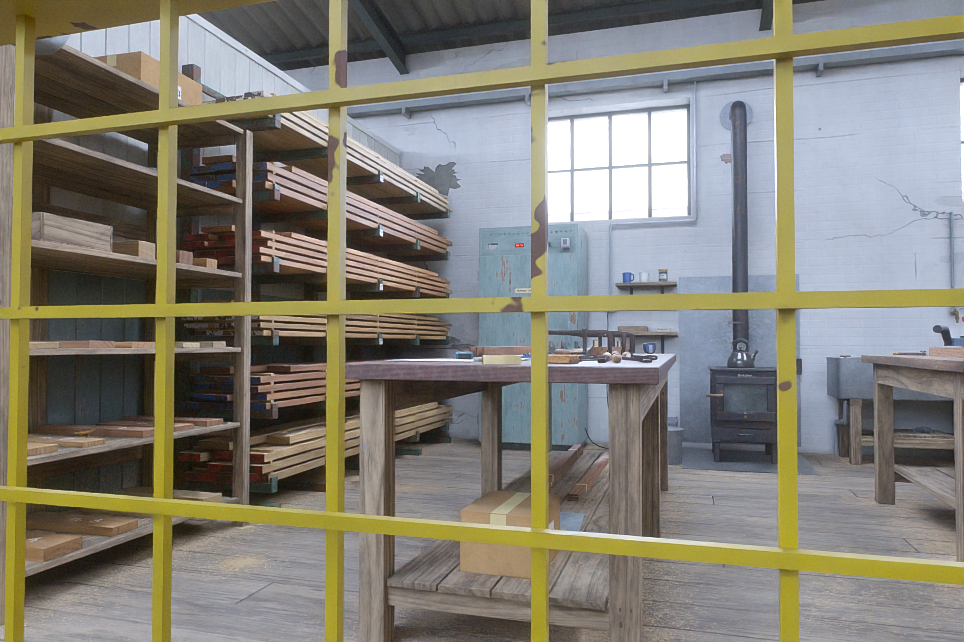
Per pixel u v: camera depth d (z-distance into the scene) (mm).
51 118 3004
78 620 2167
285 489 4118
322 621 2162
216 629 2100
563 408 5520
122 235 3337
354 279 4480
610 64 143
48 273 2981
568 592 1864
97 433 2789
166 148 179
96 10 192
